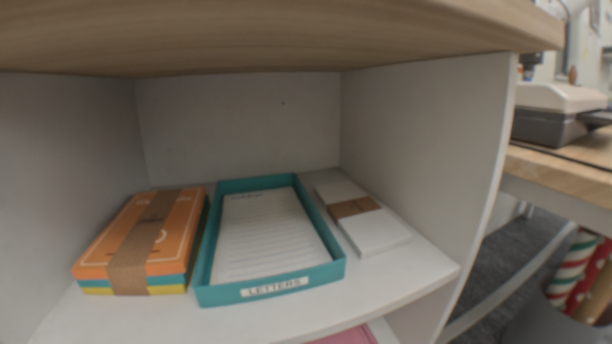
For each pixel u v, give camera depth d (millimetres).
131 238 203
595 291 237
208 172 452
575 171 127
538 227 858
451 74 208
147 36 107
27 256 123
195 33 114
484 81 171
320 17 98
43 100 167
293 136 487
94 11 63
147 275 169
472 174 189
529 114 210
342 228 278
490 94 167
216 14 87
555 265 605
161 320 149
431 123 243
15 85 133
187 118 419
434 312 224
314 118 492
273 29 118
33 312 110
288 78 459
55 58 118
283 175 422
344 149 498
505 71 150
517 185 216
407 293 176
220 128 441
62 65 147
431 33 119
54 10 53
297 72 461
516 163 182
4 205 113
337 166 534
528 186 201
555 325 273
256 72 446
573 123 181
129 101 359
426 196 255
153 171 419
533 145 209
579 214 143
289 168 500
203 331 145
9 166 123
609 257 230
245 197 378
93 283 155
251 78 438
